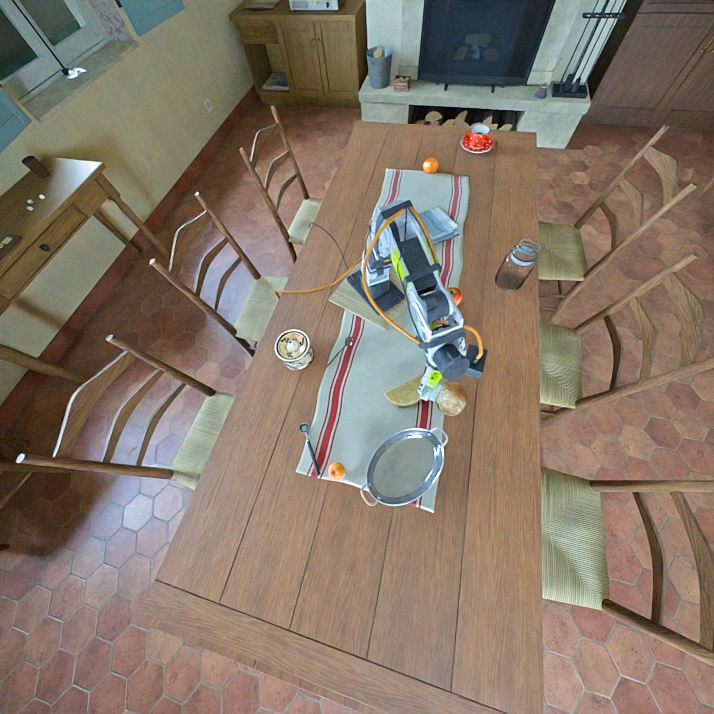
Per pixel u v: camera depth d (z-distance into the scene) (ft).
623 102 8.189
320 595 2.291
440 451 2.618
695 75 7.403
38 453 5.491
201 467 3.747
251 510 2.586
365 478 2.636
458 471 2.616
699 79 7.464
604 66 7.877
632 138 8.439
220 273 7.184
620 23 7.465
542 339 4.223
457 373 1.950
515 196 4.121
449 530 2.425
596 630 3.921
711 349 5.525
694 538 2.384
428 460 2.661
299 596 2.296
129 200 7.194
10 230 4.626
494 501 2.495
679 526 4.361
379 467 2.662
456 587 2.258
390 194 4.306
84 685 4.014
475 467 2.621
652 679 3.688
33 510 5.053
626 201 7.357
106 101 6.333
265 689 3.879
